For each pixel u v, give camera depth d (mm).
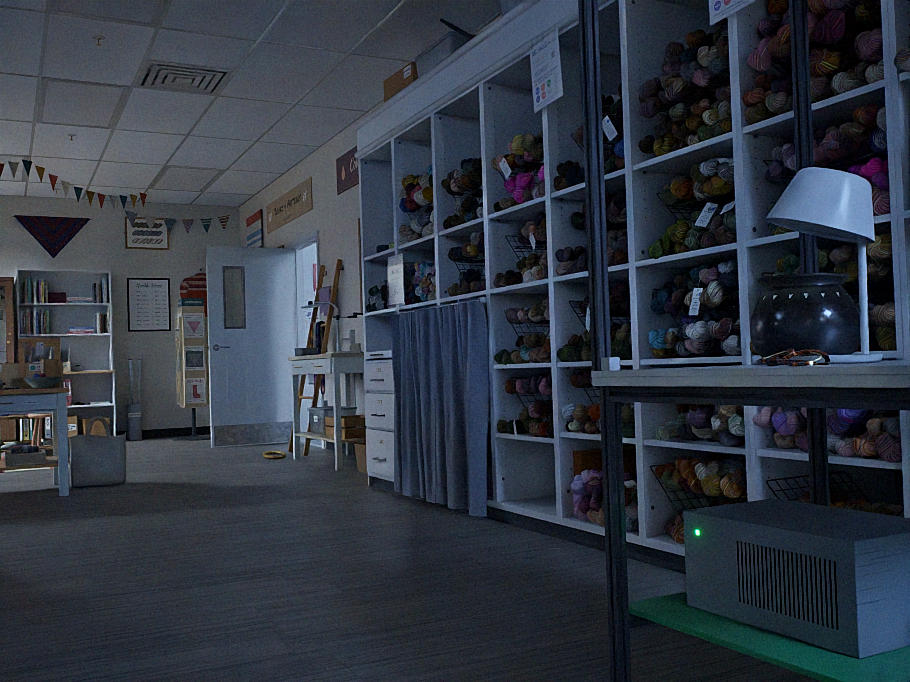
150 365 10784
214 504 5066
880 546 1510
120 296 10660
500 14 5388
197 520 4527
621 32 3290
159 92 6668
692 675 2075
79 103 6853
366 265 5678
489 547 3613
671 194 3155
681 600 1875
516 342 4027
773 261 2810
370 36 5686
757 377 1467
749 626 1678
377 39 5742
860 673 1412
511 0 4212
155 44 5701
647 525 3224
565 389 3734
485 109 4237
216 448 8906
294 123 7618
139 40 5623
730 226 2827
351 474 6301
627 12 3271
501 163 4029
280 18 5349
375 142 5390
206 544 3878
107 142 8017
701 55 2888
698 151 2987
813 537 1553
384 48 5907
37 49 5719
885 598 1511
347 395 7737
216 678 2163
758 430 2754
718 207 2948
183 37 5599
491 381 4213
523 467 4257
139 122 7435
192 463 7468
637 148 3268
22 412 5589
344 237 7899
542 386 3851
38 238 10258
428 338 4728
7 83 6353
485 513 4207
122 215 10705
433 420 4681
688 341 3016
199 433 11009
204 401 10208
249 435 9032
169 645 2441
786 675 2055
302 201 8931
